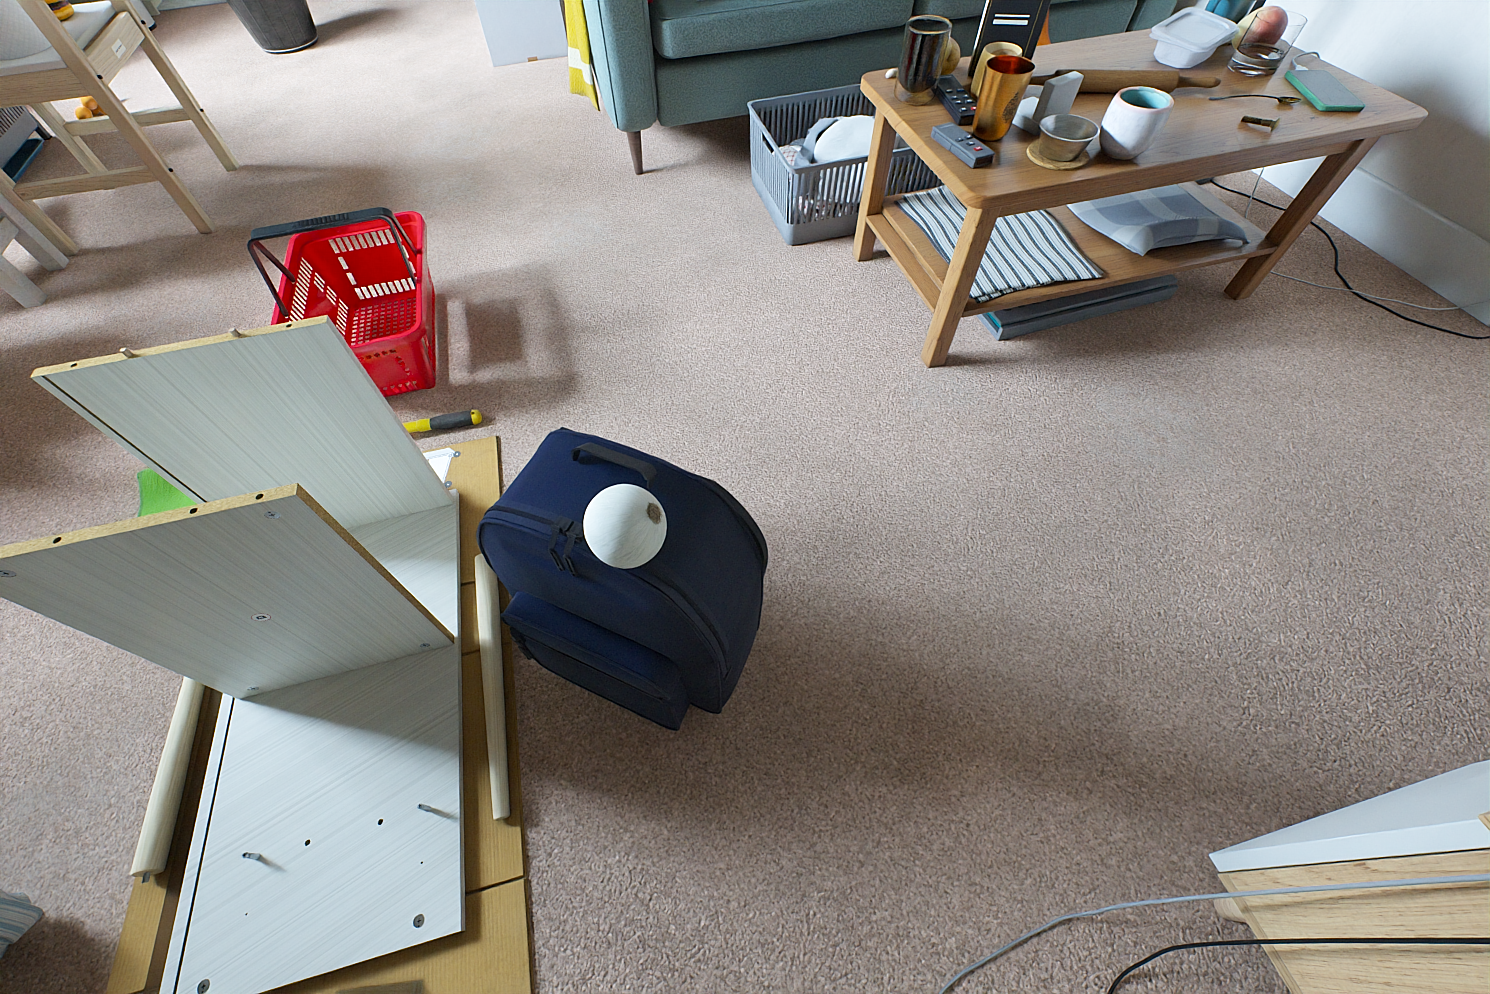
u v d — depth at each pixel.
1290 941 0.587
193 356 0.794
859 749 0.904
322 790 0.876
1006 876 0.807
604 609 0.697
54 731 0.959
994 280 1.286
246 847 0.838
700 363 1.388
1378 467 1.162
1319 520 1.100
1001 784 0.871
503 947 0.777
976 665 0.970
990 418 1.265
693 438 1.261
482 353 1.432
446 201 1.825
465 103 2.205
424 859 0.822
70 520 1.193
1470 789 0.576
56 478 1.256
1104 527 1.107
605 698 0.945
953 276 1.178
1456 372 1.295
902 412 1.282
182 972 0.761
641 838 0.847
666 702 0.788
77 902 0.826
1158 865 0.809
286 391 0.870
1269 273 1.504
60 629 1.060
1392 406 1.247
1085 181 1.021
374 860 0.824
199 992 0.749
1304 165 1.645
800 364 1.375
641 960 0.769
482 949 0.777
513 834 0.850
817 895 0.802
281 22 2.438
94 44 1.494
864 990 0.745
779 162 1.523
